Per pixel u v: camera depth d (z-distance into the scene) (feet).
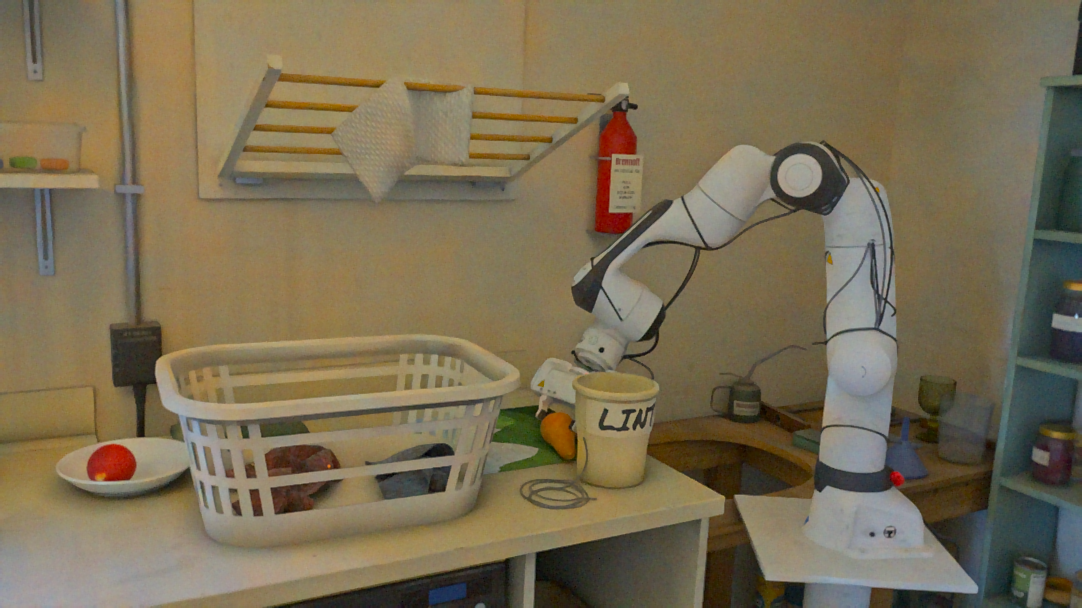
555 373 5.857
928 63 8.174
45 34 5.177
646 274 7.478
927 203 8.261
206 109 5.604
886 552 5.125
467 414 4.409
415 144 4.668
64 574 3.873
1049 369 6.413
